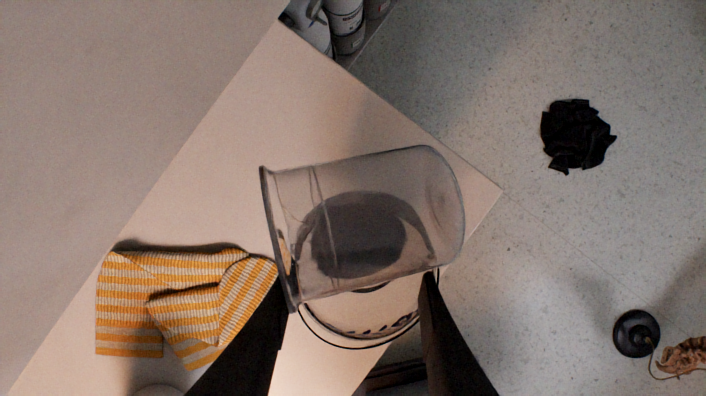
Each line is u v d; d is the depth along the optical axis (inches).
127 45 4.49
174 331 21.96
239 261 22.43
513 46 58.36
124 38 4.38
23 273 5.52
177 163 22.51
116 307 22.47
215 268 22.25
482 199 23.09
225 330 21.91
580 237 59.47
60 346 22.59
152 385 22.60
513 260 59.26
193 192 22.58
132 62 4.75
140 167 6.56
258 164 22.65
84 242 6.50
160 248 22.61
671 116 59.38
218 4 5.52
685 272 60.14
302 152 22.70
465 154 58.59
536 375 59.87
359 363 23.14
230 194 22.65
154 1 4.41
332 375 23.12
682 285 60.18
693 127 59.53
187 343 22.06
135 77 4.98
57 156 4.64
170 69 5.53
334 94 22.66
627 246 59.73
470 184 23.04
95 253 7.10
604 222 59.52
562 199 59.22
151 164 6.83
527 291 59.46
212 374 5.59
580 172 59.19
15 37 3.26
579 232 59.44
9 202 4.42
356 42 43.61
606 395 60.31
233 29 6.31
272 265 22.65
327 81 22.63
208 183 22.59
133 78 4.96
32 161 4.34
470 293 59.20
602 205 59.43
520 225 59.14
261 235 22.76
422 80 58.10
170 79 5.69
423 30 57.90
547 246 59.35
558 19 58.45
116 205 6.66
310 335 23.01
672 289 60.15
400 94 58.06
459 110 58.38
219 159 22.57
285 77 22.55
